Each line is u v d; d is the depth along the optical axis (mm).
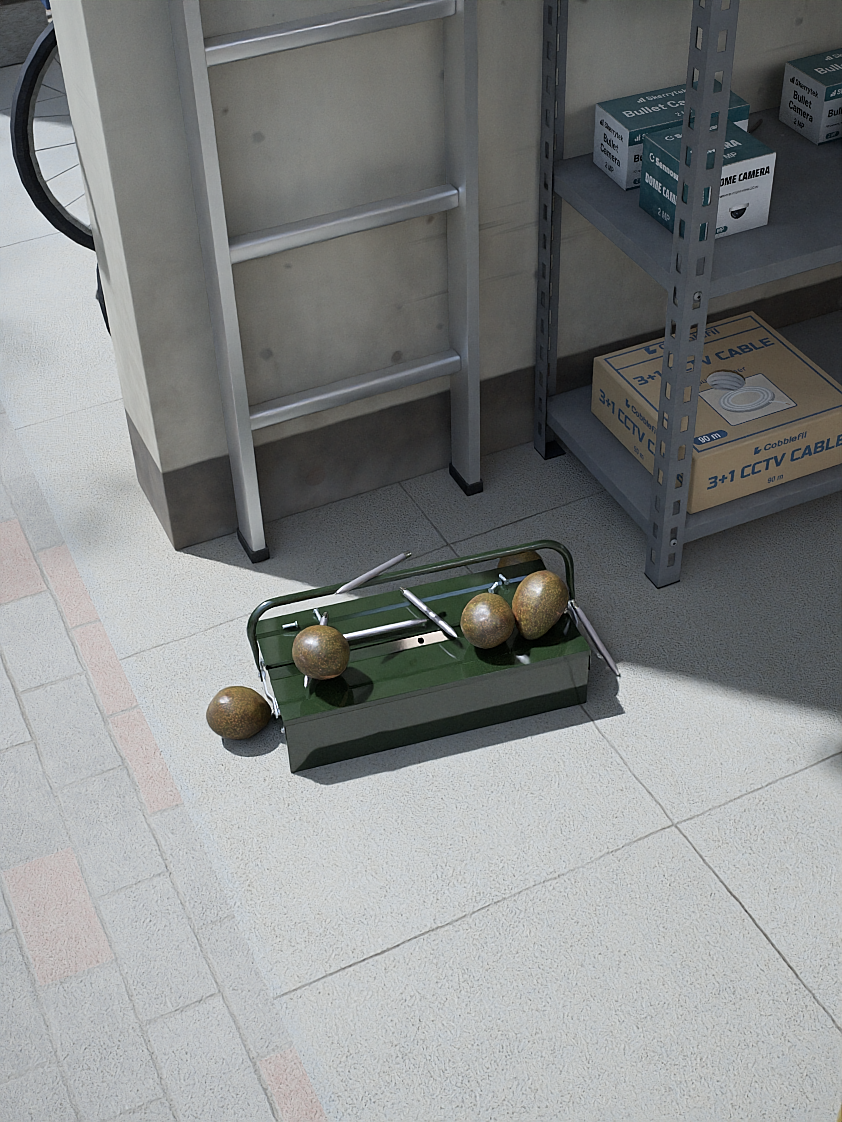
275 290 2288
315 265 2292
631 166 2240
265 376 2371
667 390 2436
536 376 2576
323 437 2488
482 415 2603
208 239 2116
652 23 2291
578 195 2260
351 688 2119
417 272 2376
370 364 2442
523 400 2622
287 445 2467
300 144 2165
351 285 2339
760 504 2387
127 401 2488
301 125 2149
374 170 2239
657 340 2542
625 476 2447
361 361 2431
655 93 2291
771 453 2367
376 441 2539
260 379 2370
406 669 2144
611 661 2247
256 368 2355
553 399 2608
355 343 2405
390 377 2392
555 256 2448
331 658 2055
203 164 2031
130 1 1949
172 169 2106
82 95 2087
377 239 2310
